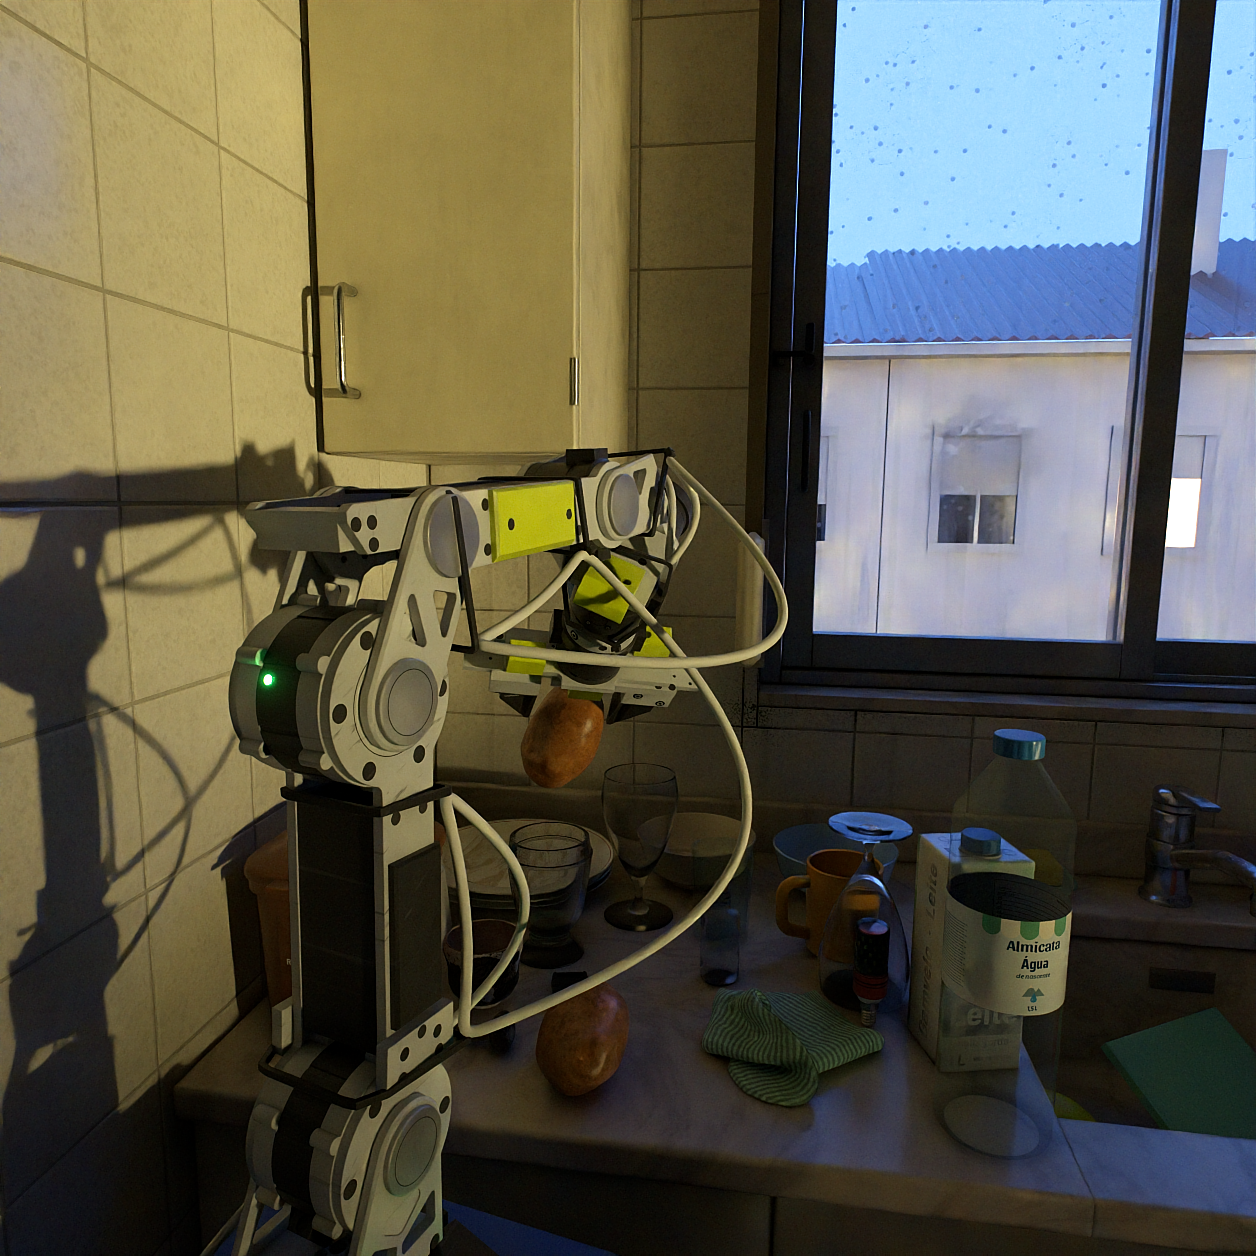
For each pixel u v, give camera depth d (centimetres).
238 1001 83.5
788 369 121.4
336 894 44.6
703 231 115.1
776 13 106.9
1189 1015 96.4
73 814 62.8
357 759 40.8
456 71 86.2
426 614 43.2
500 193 87.2
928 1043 78.1
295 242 89.0
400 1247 45.0
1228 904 108.9
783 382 121.8
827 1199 65.6
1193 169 111.7
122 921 68.0
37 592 59.1
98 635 64.6
